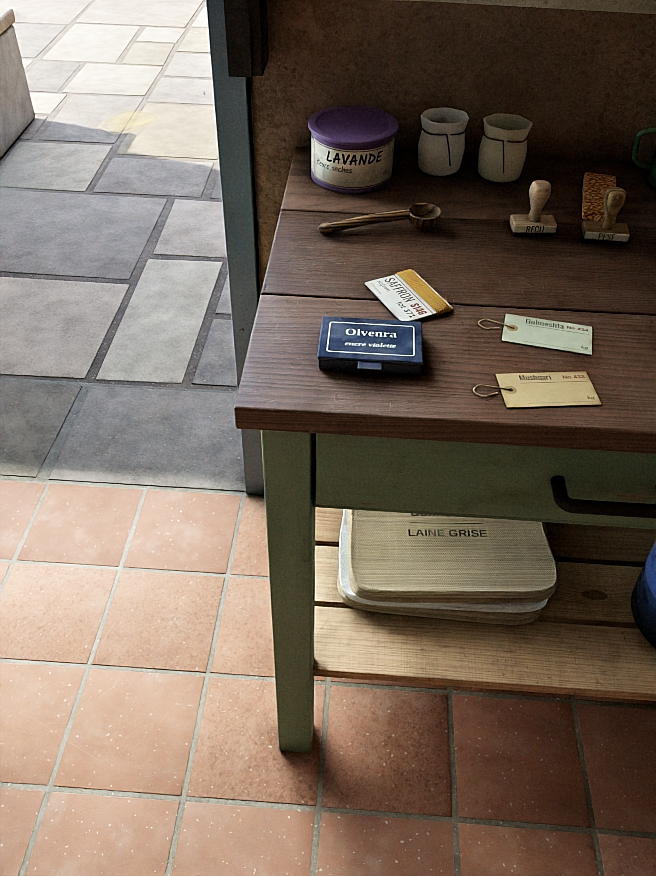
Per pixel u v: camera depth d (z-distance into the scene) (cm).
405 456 84.2
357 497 89.1
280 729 129.4
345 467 86.0
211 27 110.6
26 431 190.2
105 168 291.7
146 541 166.9
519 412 77.9
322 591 132.1
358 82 114.7
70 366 208.2
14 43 299.0
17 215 264.6
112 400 198.8
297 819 127.2
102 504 174.1
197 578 160.3
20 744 135.1
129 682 143.7
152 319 224.0
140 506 174.0
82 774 131.6
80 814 127.0
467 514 91.9
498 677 121.4
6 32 292.4
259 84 115.9
